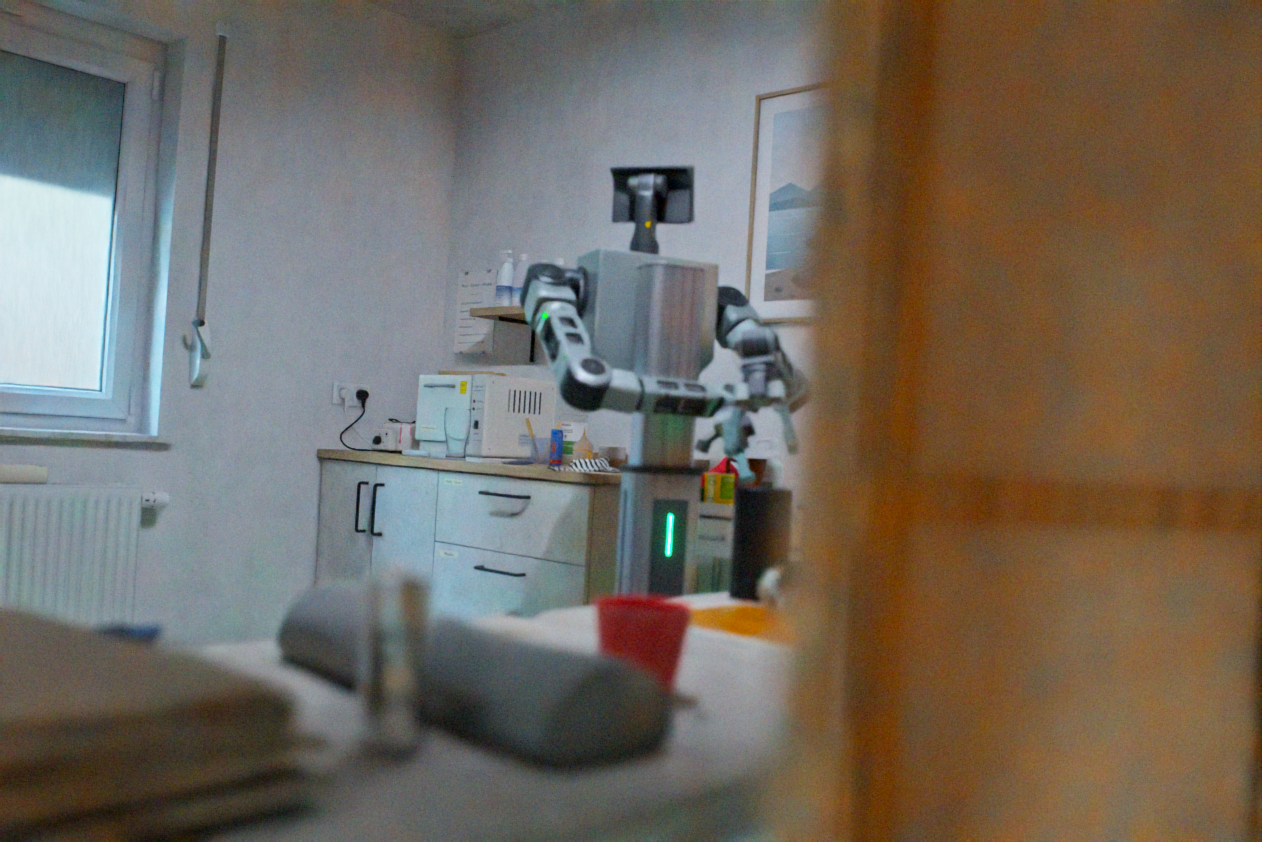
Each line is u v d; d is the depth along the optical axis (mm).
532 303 2319
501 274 3767
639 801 840
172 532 3401
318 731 939
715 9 3369
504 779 841
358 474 3631
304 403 3741
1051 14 847
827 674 347
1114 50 870
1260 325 931
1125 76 875
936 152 809
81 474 3182
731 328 2481
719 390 2249
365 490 3600
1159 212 888
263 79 3575
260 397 3615
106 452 3236
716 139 3341
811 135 353
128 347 3381
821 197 352
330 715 998
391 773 835
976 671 826
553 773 867
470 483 3246
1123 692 879
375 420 3965
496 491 3168
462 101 4178
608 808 815
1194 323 903
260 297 3601
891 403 785
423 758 879
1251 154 926
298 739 762
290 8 3638
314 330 3760
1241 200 922
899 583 789
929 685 811
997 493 821
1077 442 859
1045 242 846
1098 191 865
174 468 3399
